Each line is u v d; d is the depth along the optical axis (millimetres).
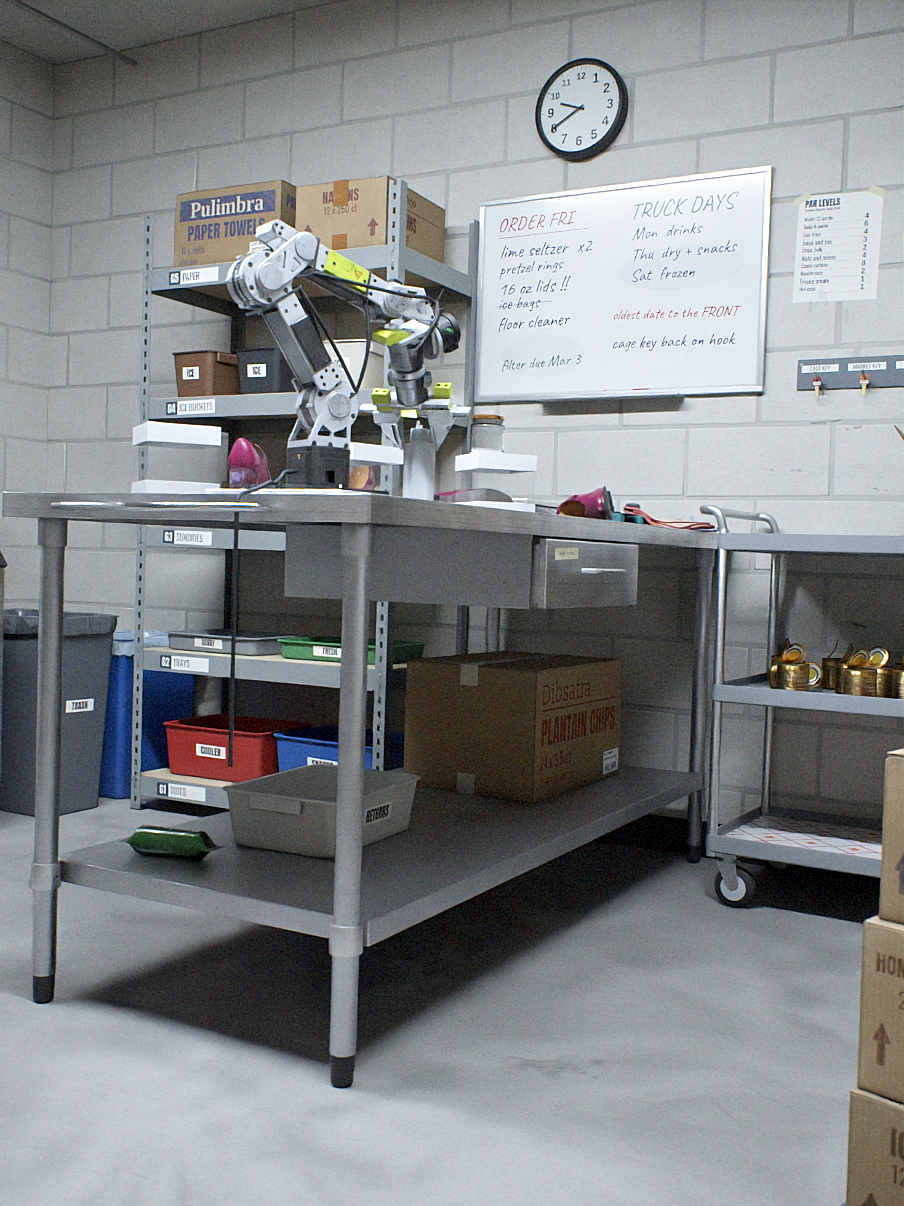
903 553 2713
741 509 3391
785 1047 2099
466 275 3691
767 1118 1826
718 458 3418
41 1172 1601
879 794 3227
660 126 3483
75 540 4600
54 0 4066
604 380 3562
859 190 3228
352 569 1849
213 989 2289
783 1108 1861
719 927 2786
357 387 2049
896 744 3205
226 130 4226
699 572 3353
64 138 4593
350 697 1855
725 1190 1611
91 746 3803
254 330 4183
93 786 3826
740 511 3209
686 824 3477
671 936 2707
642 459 3525
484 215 3739
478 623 3790
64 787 3721
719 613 2929
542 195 3642
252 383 3691
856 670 2819
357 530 1841
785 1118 1828
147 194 4402
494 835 2519
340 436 4025
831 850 2917
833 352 3266
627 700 3560
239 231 3712
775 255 3333
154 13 4141
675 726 3493
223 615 4270
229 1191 1568
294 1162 1648
